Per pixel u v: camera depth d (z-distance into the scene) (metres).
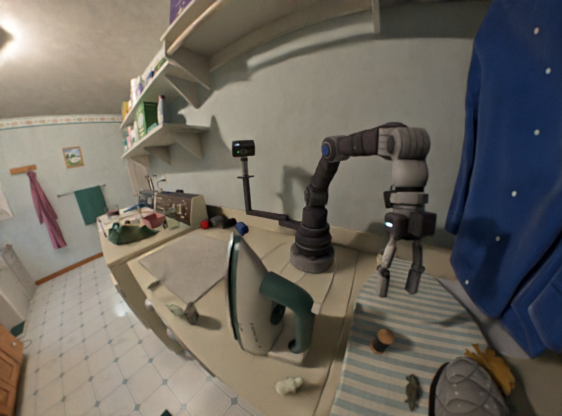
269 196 0.794
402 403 0.120
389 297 0.304
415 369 0.156
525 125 0.112
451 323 0.205
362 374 0.171
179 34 0.424
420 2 0.202
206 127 0.825
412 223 0.142
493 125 0.178
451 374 0.107
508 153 0.153
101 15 0.356
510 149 0.148
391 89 0.378
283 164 0.691
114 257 0.552
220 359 0.255
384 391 0.141
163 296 0.403
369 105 0.435
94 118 1.509
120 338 0.869
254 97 0.636
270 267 0.554
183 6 0.342
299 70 0.496
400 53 0.313
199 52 0.577
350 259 0.574
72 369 0.517
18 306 0.617
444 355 0.159
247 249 0.218
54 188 1.253
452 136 0.332
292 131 0.614
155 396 0.574
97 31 0.439
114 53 0.684
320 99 0.509
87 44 0.486
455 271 0.290
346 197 0.599
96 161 1.711
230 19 0.401
